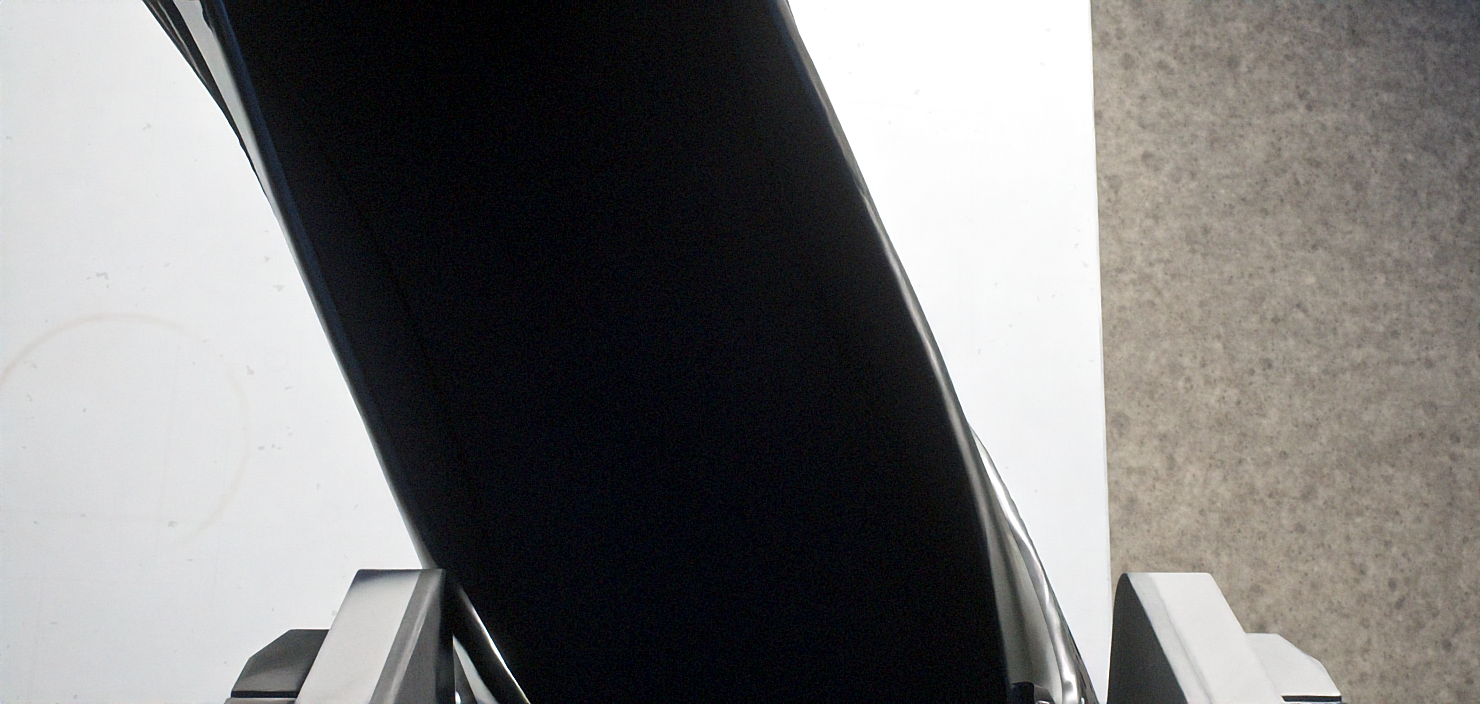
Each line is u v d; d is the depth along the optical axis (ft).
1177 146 4.706
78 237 1.697
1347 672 4.413
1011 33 1.931
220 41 0.532
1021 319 1.847
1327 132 4.798
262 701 0.445
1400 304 4.703
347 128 0.766
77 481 1.640
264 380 1.694
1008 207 1.877
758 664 0.639
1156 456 4.471
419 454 0.612
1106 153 4.664
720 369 0.688
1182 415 4.512
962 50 1.915
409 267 0.726
